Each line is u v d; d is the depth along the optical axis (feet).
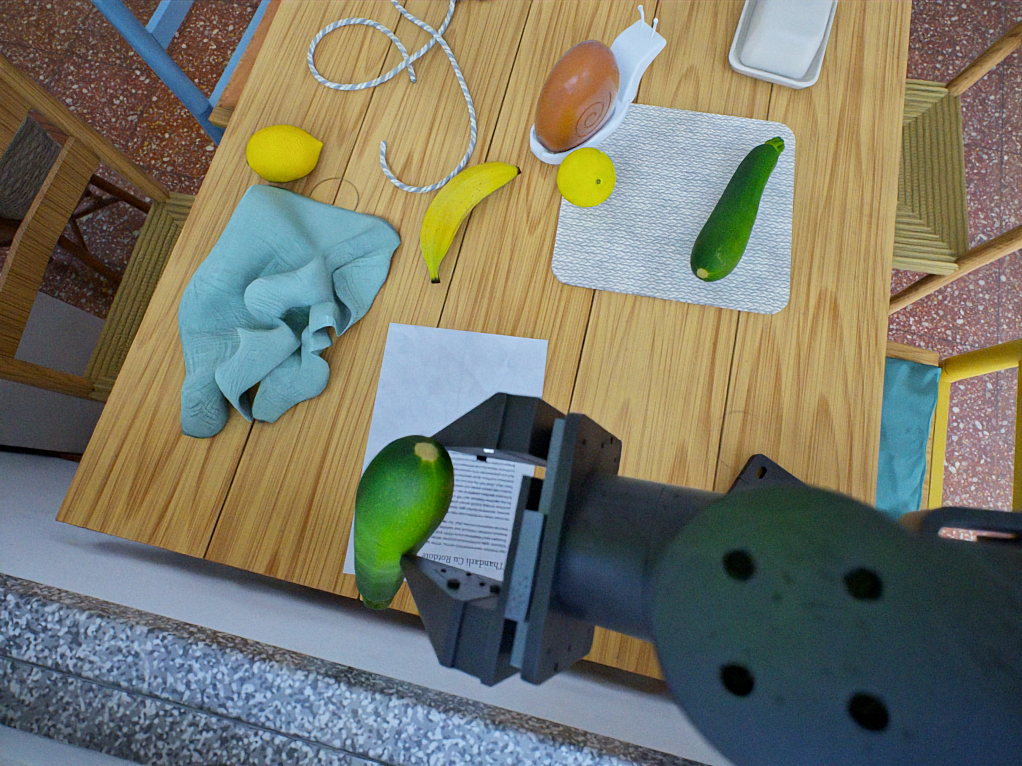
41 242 2.513
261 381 1.691
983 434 4.218
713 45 2.158
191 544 1.688
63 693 0.906
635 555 0.616
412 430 1.772
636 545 0.619
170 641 0.928
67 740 0.889
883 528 0.342
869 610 0.334
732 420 1.778
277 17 2.204
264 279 1.679
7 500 2.137
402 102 2.098
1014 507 2.291
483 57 2.150
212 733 0.890
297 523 1.702
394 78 2.127
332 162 2.032
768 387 1.805
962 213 3.050
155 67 2.906
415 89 2.113
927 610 0.322
